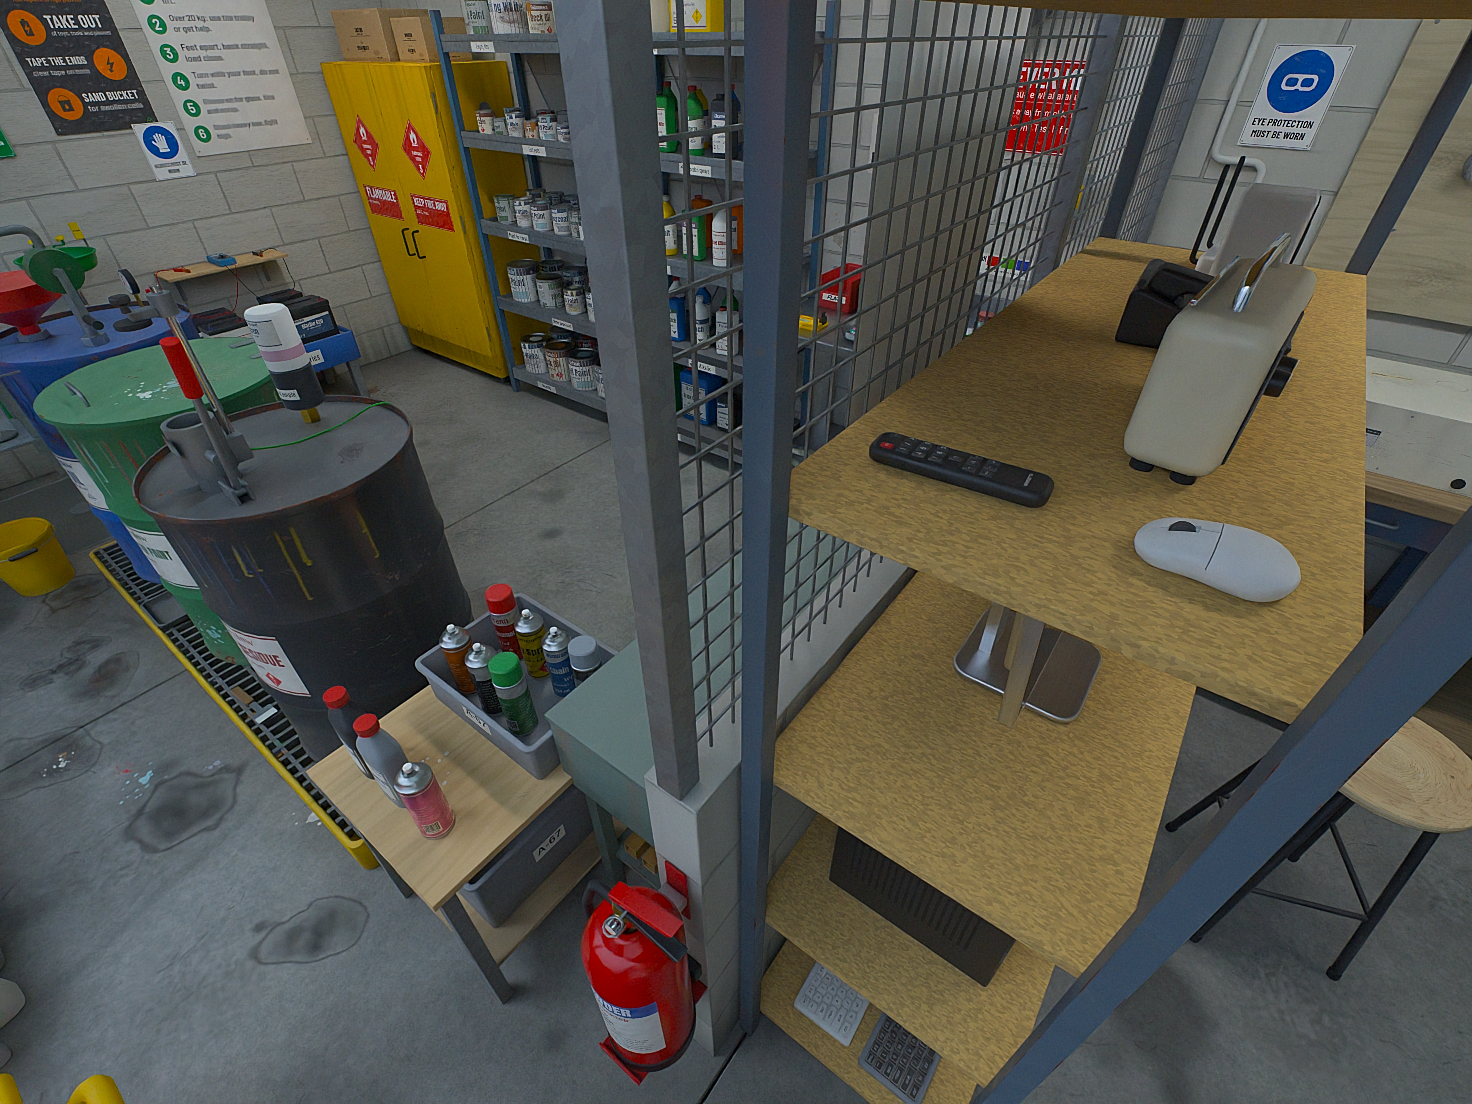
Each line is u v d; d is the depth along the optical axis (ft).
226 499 4.574
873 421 2.422
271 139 11.834
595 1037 4.859
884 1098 4.311
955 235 3.205
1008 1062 2.876
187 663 7.205
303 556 4.649
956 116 2.568
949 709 3.196
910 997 3.476
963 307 3.681
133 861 5.894
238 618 4.906
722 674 4.437
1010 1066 2.785
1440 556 1.089
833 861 3.770
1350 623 1.593
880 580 3.843
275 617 4.872
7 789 6.456
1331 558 1.789
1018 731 3.093
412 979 5.159
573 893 5.678
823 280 8.862
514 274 11.960
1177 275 2.793
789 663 3.344
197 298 11.860
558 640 4.707
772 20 1.247
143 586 8.199
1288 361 2.291
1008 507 1.986
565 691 4.972
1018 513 1.961
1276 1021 4.901
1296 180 6.262
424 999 5.051
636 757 3.934
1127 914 2.449
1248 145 6.341
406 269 13.503
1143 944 1.891
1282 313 1.850
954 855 2.631
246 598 4.762
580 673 4.574
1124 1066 4.699
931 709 3.196
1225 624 1.593
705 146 9.343
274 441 5.220
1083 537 1.868
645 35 1.251
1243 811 1.484
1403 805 4.061
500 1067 4.716
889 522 1.928
